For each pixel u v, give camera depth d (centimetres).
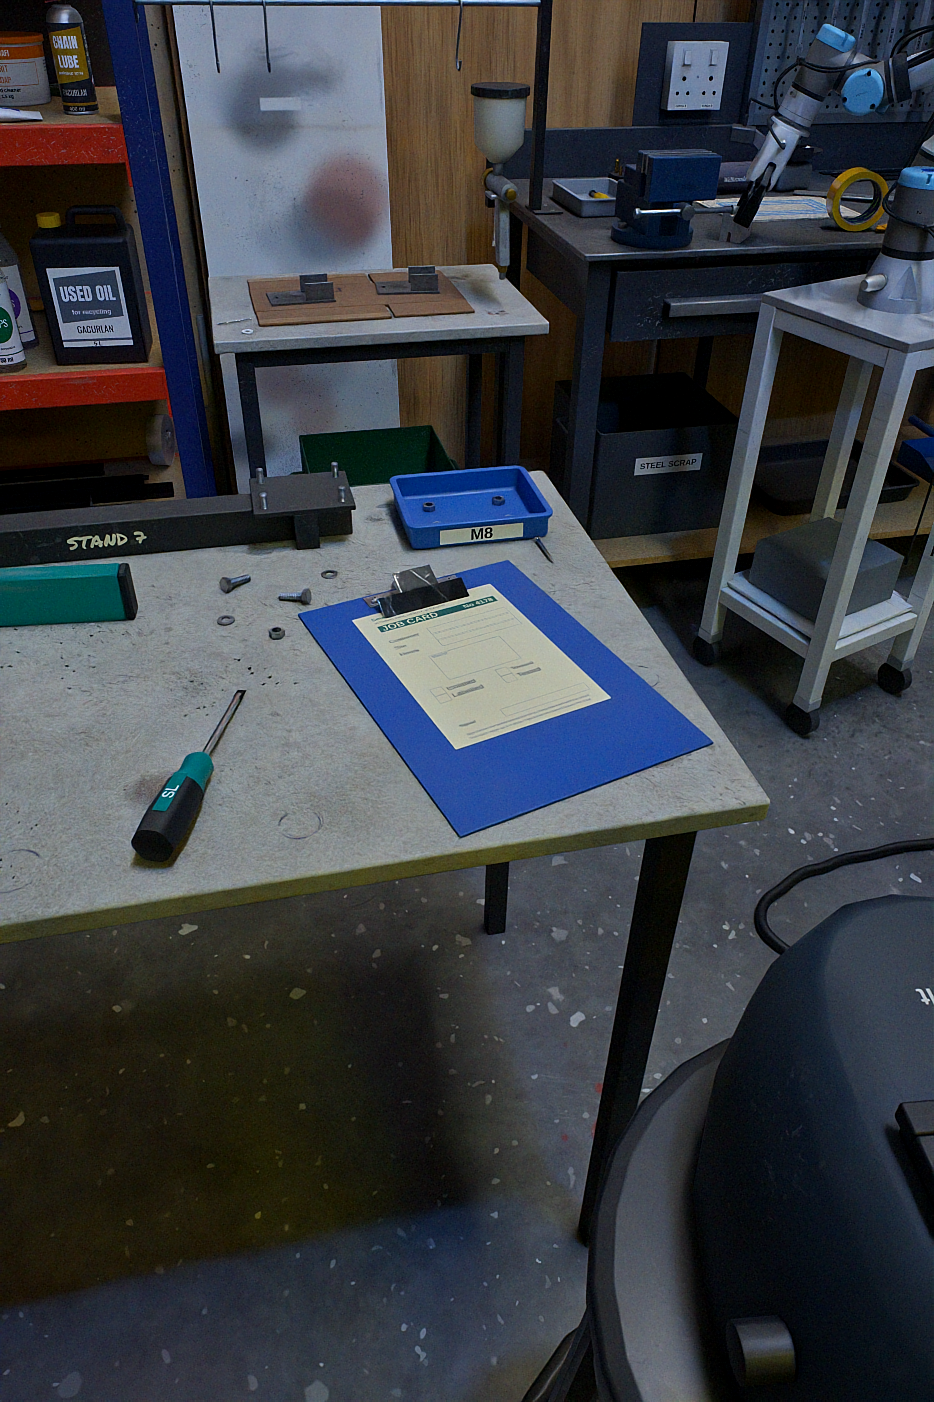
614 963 158.0
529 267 231.3
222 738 79.4
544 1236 124.5
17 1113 136.6
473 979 155.2
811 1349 39.2
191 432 212.9
